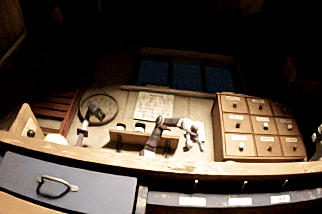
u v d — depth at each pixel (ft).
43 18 5.921
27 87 5.429
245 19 7.115
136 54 6.692
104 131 4.593
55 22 6.467
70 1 9.011
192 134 2.855
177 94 5.340
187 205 1.846
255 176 1.898
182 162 2.001
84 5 8.929
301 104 5.221
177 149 4.341
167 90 5.313
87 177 1.926
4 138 2.074
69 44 6.794
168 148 4.311
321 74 4.951
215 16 7.481
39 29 6.197
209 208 1.837
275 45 7.226
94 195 1.808
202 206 1.834
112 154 2.043
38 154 2.067
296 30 6.529
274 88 5.623
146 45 6.758
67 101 4.984
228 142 3.750
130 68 5.993
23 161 1.976
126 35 7.145
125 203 1.773
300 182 1.914
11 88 5.393
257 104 4.382
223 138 3.818
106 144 4.379
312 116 4.920
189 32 7.393
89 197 1.791
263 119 4.103
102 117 3.882
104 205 1.749
